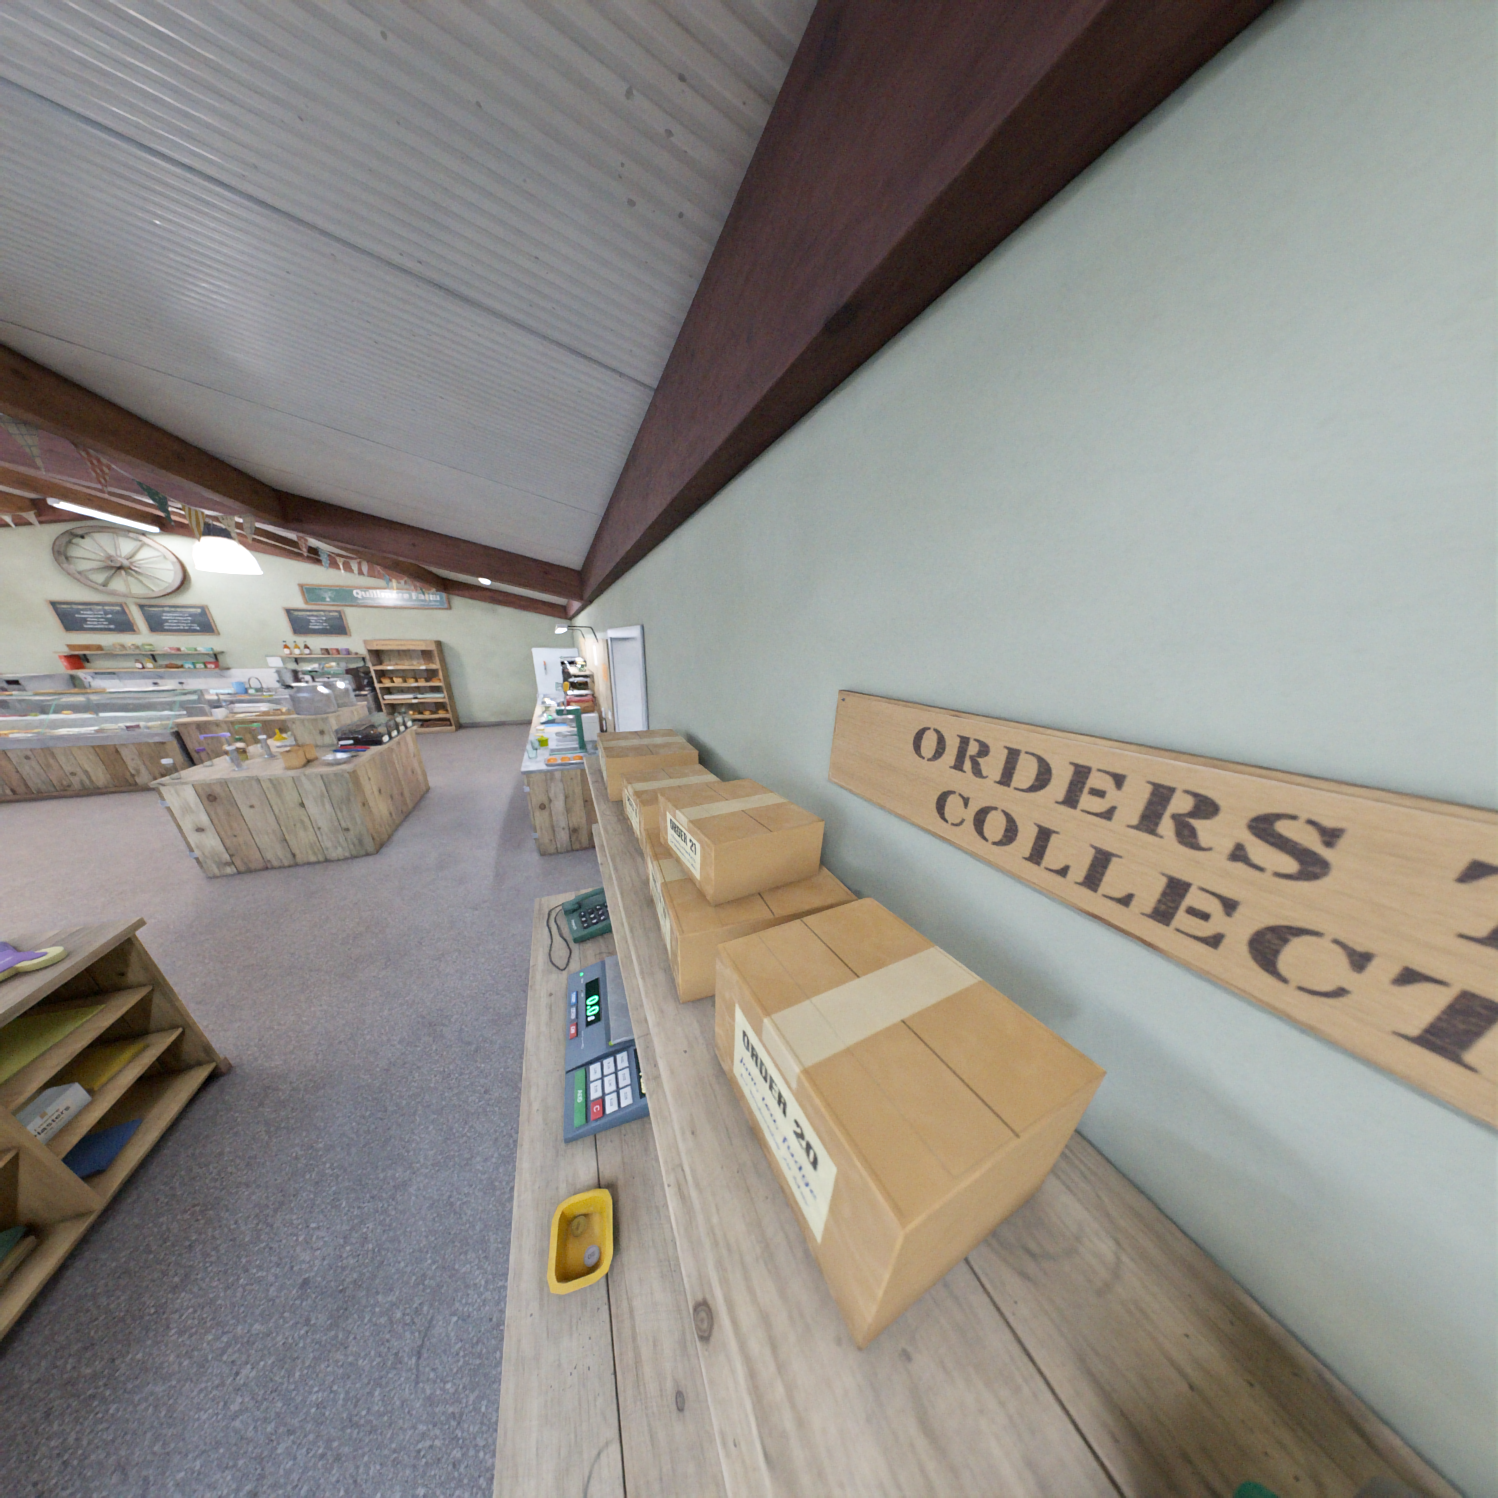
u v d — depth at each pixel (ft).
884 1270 0.623
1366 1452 0.650
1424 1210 0.626
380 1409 2.869
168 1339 3.139
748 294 1.620
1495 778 0.538
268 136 1.737
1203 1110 0.847
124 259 2.644
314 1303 3.318
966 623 1.196
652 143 1.500
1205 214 0.700
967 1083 0.765
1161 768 0.809
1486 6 0.488
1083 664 0.943
